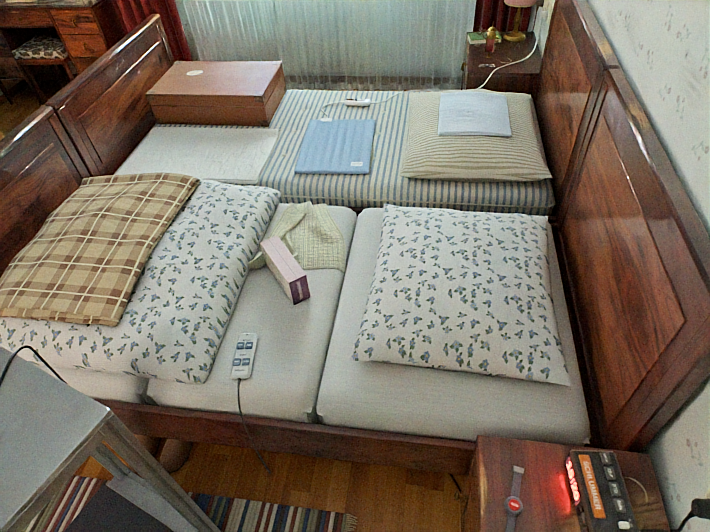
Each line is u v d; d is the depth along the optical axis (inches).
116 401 58.47
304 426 54.80
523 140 78.07
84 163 82.02
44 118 72.37
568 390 52.22
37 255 61.91
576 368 54.70
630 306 47.29
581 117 67.17
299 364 56.63
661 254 42.05
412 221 65.52
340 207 76.56
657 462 44.73
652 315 42.64
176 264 60.59
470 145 77.13
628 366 46.86
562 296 62.01
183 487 67.48
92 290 57.00
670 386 38.82
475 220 64.83
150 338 54.28
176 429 59.88
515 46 108.22
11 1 131.77
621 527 38.02
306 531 62.43
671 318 39.35
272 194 74.93
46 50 136.57
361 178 81.30
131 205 66.43
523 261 58.60
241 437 58.69
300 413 54.46
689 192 42.23
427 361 52.80
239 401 54.10
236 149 89.43
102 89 85.06
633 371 45.70
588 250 60.66
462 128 79.09
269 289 64.95
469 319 53.26
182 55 142.23
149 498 60.78
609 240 53.87
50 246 62.48
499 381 53.55
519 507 41.67
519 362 51.10
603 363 53.28
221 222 66.37
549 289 57.76
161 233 63.16
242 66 99.69
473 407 51.63
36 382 39.99
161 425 59.65
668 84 47.36
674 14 47.07
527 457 45.13
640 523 40.76
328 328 61.41
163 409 57.34
